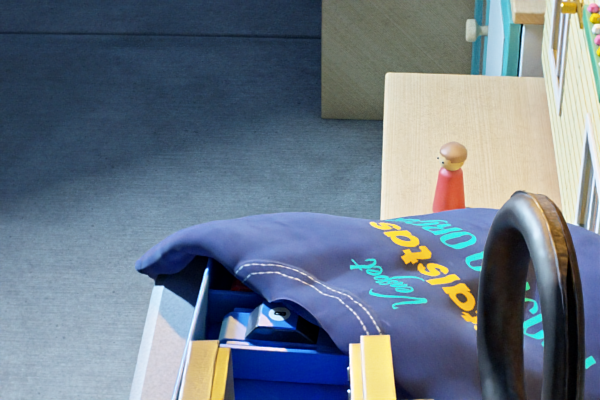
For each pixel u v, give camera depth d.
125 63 2.554
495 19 1.771
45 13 2.696
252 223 0.837
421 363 0.749
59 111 2.425
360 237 0.820
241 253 0.809
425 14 2.316
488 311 0.696
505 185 1.419
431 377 0.745
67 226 2.172
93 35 2.632
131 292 2.054
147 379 0.792
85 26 2.658
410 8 2.310
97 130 2.381
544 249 0.607
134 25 2.664
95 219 2.188
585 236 0.846
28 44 2.603
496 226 0.668
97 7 2.717
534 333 0.790
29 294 2.043
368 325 0.763
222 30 2.654
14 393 1.881
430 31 2.332
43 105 2.439
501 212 0.659
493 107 1.531
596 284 0.808
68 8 2.713
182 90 2.486
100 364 1.932
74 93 2.471
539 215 0.621
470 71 2.371
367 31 2.333
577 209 1.193
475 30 1.902
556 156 1.380
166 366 0.801
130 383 1.905
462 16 2.317
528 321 0.797
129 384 1.903
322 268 0.805
